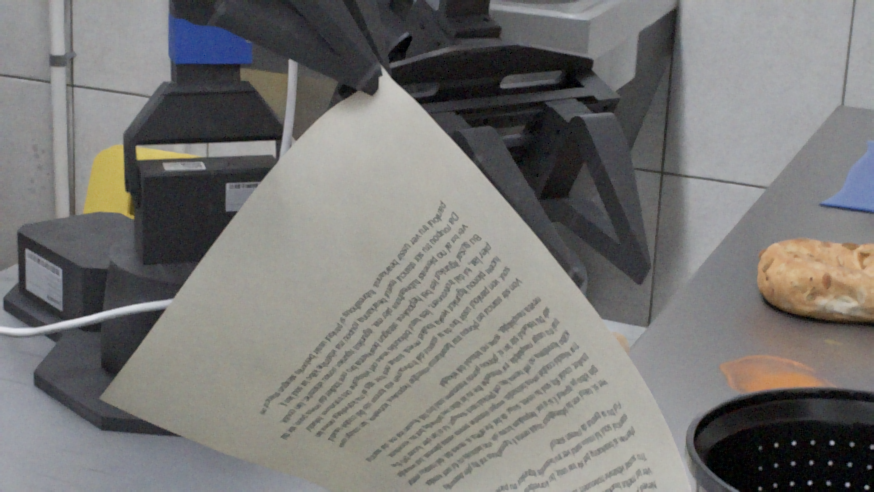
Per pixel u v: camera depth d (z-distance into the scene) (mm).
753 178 2229
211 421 784
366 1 669
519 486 746
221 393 768
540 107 833
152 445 1124
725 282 1108
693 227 2273
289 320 731
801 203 1269
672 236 2286
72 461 1098
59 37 2469
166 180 1167
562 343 677
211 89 1171
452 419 750
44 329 1199
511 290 677
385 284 704
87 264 1261
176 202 1173
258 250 716
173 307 740
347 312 720
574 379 684
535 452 731
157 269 1173
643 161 2273
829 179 1329
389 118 666
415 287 699
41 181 2599
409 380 738
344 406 762
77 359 1222
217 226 1186
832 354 1005
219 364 756
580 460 706
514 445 740
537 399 710
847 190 1299
